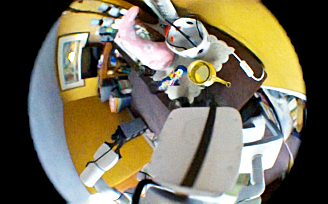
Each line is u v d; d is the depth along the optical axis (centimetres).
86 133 130.2
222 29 20.5
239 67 21.6
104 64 133.0
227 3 5.6
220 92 28.7
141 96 189.3
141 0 20.1
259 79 17.0
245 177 46.9
